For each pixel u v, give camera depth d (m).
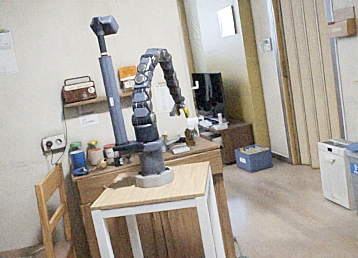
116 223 2.246
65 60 2.456
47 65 2.432
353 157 2.919
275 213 3.311
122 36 2.533
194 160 2.276
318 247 2.676
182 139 2.589
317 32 3.739
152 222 2.296
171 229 2.331
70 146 2.453
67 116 2.495
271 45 4.378
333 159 3.171
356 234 2.760
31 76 2.414
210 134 5.287
